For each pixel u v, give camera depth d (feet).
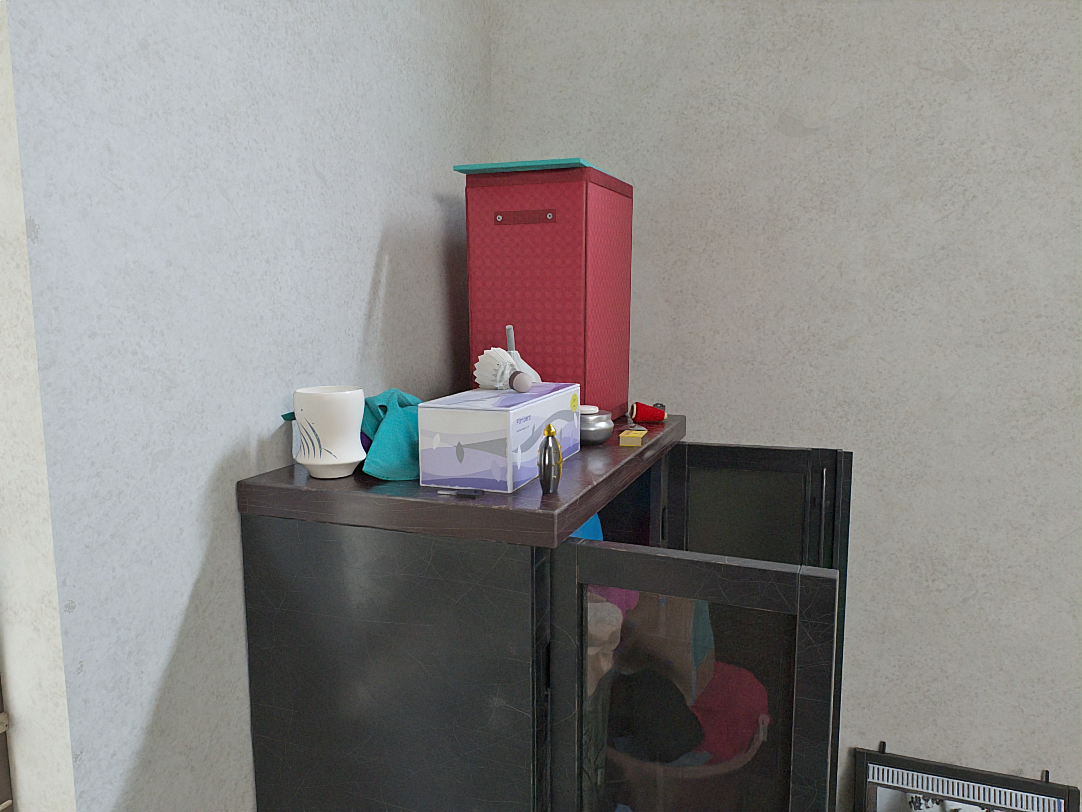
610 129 5.286
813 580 2.611
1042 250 4.516
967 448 4.777
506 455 3.066
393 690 3.178
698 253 5.186
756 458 4.792
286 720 3.391
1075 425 4.567
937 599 4.941
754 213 5.034
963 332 4.707
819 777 2.683
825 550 4.810
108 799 2.842
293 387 3.696
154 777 3.032
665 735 4.966
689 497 4.959
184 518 3.115
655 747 5.006
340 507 3.141
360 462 3.598
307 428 3.278
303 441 3.321
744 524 5.302
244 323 3.377
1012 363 4.638
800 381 5.064
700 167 5.114
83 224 2.650
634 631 4.794
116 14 2.733
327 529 3.192
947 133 4.608
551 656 3.036
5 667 2.759
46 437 2.560
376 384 4.349
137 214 2.849
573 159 4.058
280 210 3.559
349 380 4.111
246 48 3.318
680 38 5.059
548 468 3.033
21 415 2.576
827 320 4.962
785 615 5.282
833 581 2.586
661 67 5.122
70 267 2.613
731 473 5.289
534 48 5.397
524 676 2.962
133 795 2.944
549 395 3.461
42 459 2.567
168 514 3.040
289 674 3.354
